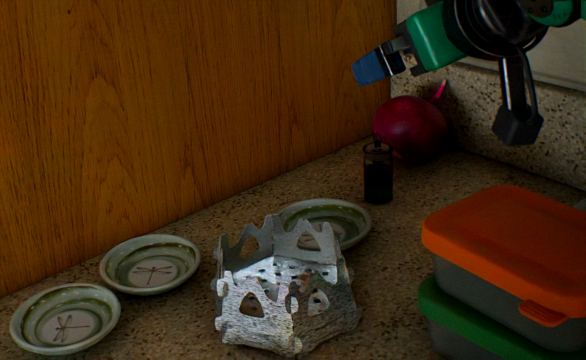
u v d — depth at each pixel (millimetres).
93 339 652
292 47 877
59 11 710
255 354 645
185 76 808
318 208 813
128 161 801
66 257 795
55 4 706
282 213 800
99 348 677
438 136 866
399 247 758
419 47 472
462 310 576
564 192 811
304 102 913
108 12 737
